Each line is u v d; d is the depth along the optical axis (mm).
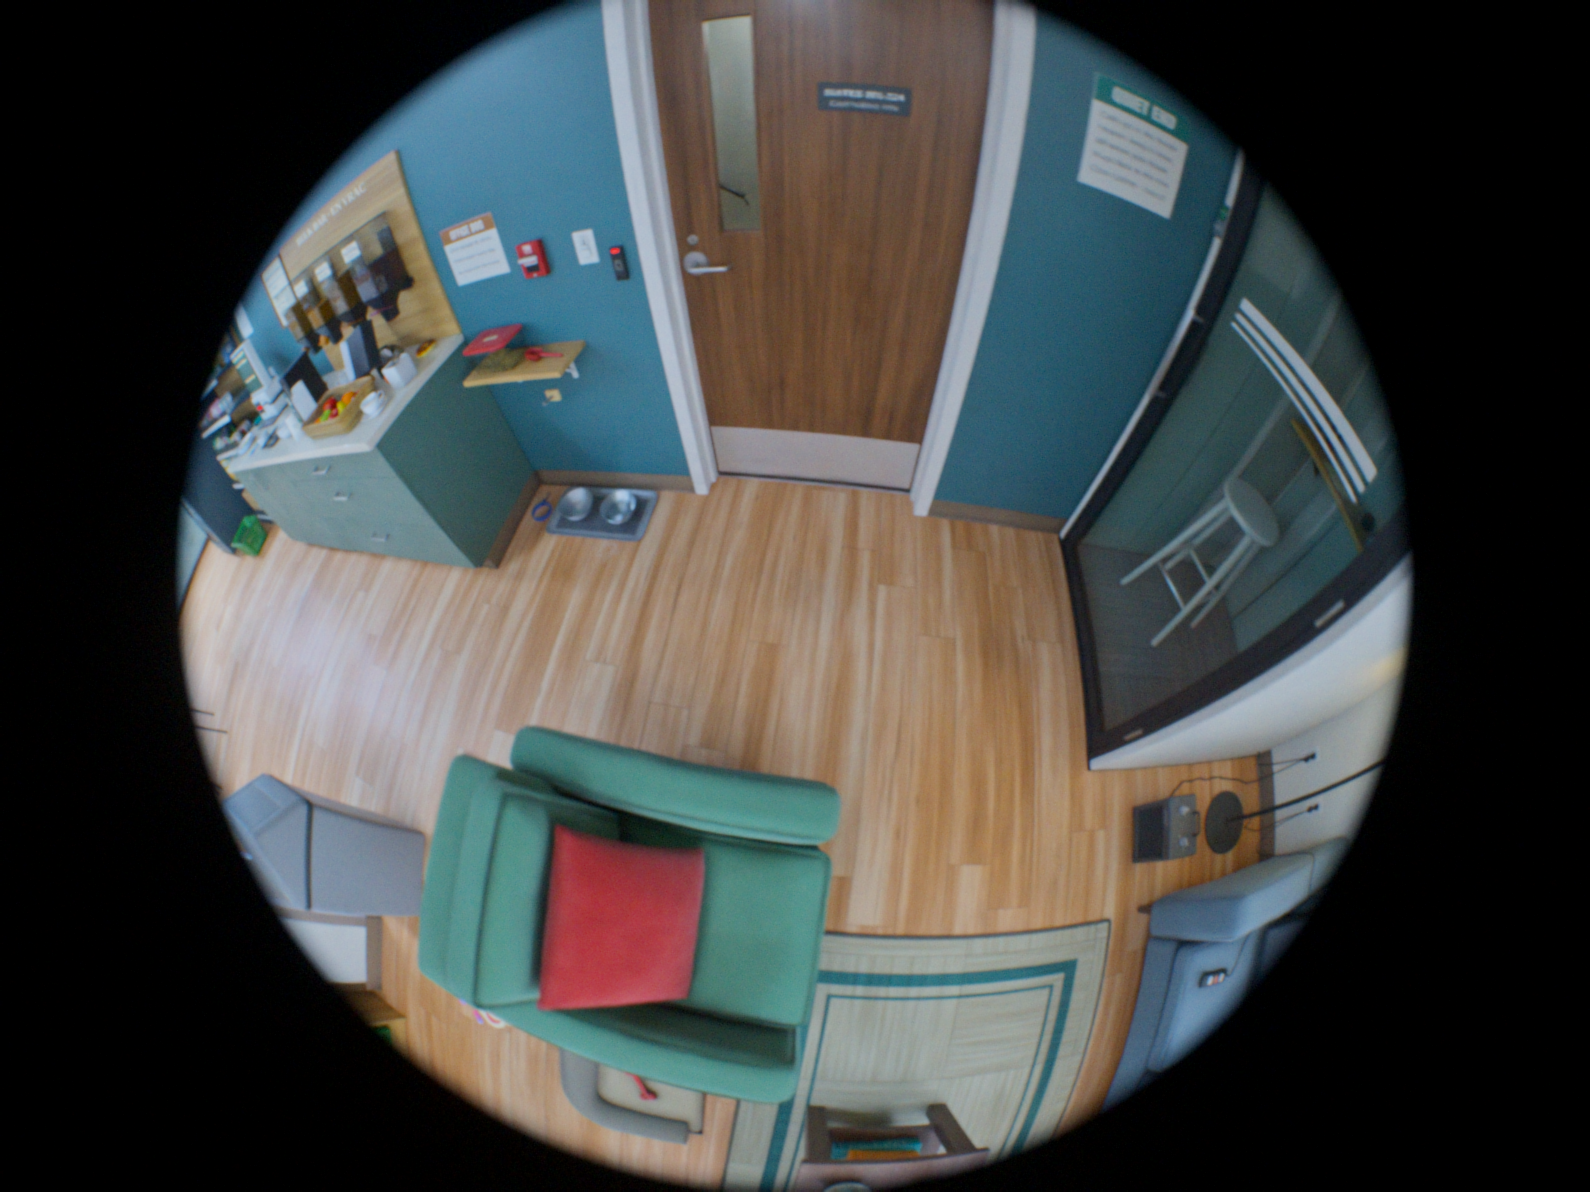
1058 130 640
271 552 2014
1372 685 602
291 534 1843
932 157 878
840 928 1169
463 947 475
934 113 760
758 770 1446
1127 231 810
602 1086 758
